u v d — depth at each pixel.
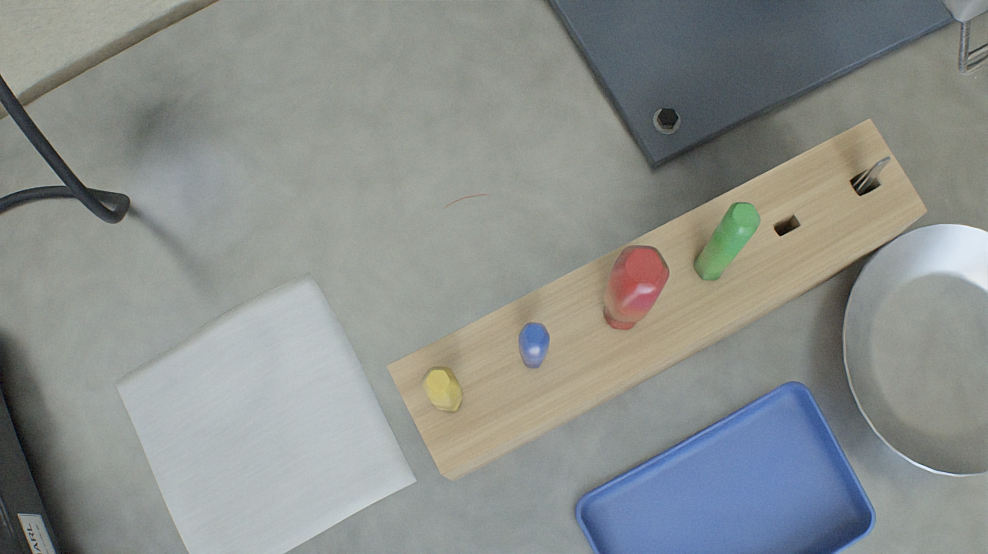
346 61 0.598
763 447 0.528
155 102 0.595
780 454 0.527
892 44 0.583
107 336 0.556
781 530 0.516
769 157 0.576
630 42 0.585
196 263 0.566
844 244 0.479
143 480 0.533
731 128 0.576
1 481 0.480
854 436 0.532
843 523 0.515
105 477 0.534
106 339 0.555
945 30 0.598
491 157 0.579
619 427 0.537
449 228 0.569
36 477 0.534
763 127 0.582
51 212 0.577
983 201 0.567
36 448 0.539
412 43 0.600
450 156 0.580
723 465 0.526
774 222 0.482
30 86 0.616
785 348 0.546
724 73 0.578
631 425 0.537
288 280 0.562
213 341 0.552
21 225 0.575
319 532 0.523
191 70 0.600
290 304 0.557
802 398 0.527
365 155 0.581
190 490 0.530
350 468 0.532
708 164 0.576
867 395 0.513
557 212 0.570
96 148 0.588
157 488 0.532
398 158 0.580
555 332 0.470
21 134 0.592
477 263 0.563
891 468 0.527
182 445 0.537
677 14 0.589
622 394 0.542
